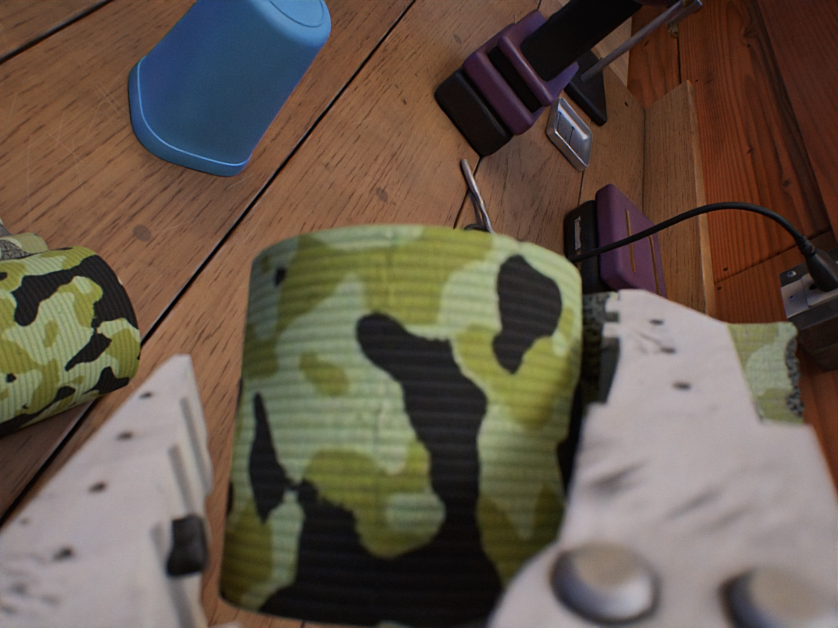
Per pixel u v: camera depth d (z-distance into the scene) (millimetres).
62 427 254
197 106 319
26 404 210
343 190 431
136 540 62
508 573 82
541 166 657
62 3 339
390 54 546
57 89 315
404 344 86
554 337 95
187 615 69
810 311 473
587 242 588
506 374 88
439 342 86
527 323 92
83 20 343
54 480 72
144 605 55
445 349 86
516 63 519
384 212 451
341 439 84
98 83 333
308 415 87
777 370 132
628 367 84
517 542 84
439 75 590
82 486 70
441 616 78
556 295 97
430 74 579
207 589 266
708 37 1060
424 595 79
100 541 62
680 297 637
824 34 770
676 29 708
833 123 647
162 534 65
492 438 85
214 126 330
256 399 94
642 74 1164
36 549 62
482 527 82
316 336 89
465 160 544
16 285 211
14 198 279
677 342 90
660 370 83
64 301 217
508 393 88
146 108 329
